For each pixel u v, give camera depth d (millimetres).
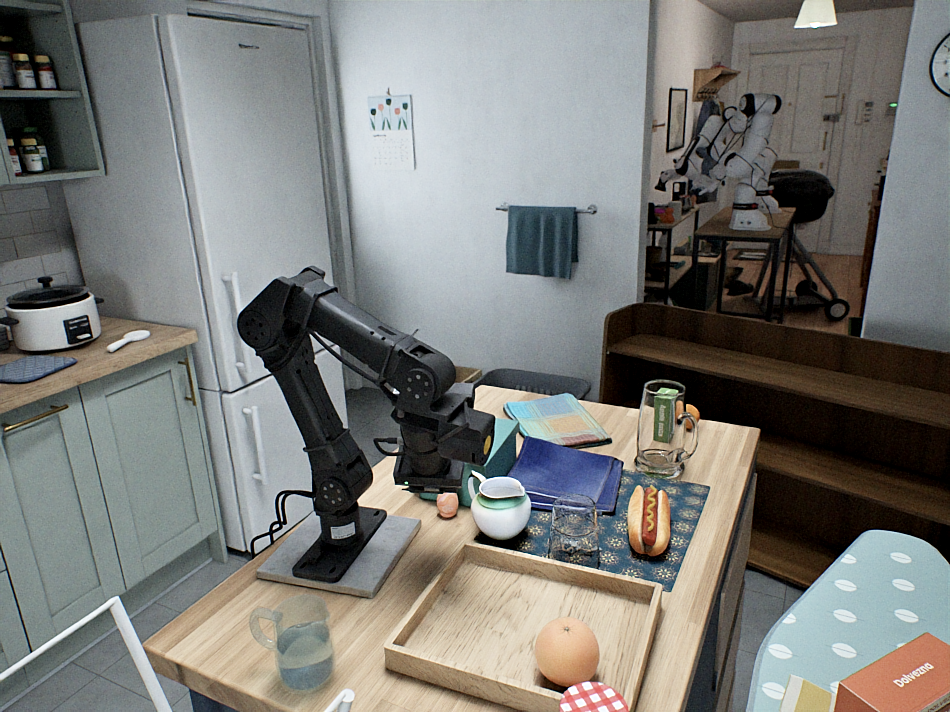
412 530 1131
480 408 1620
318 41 3599
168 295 2363
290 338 993
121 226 2362
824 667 892
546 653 805
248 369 2352
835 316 5169
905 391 2188
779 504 2638
